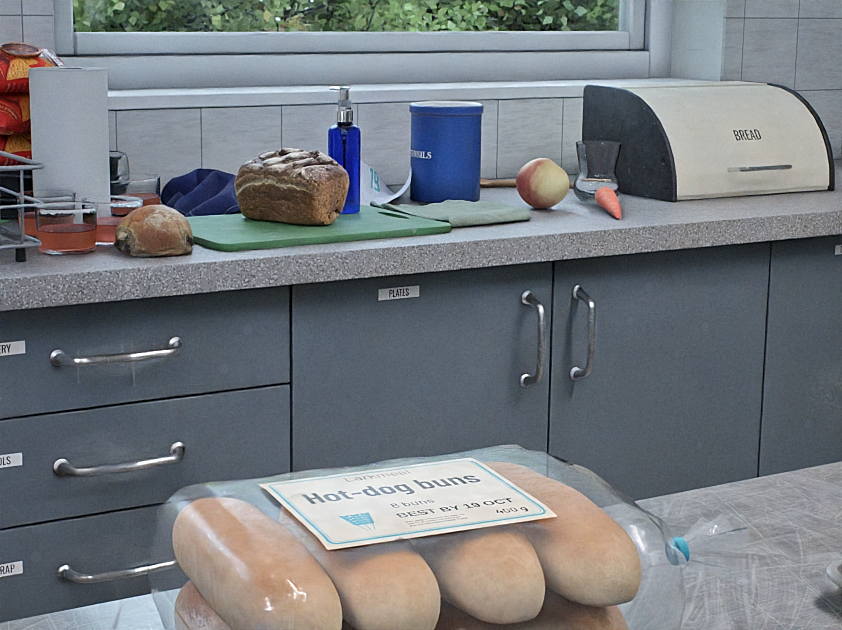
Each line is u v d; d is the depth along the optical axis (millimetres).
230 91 2764
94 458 2093
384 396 2309
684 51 3377
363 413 2296
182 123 2690
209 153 2725
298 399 2236
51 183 2312
